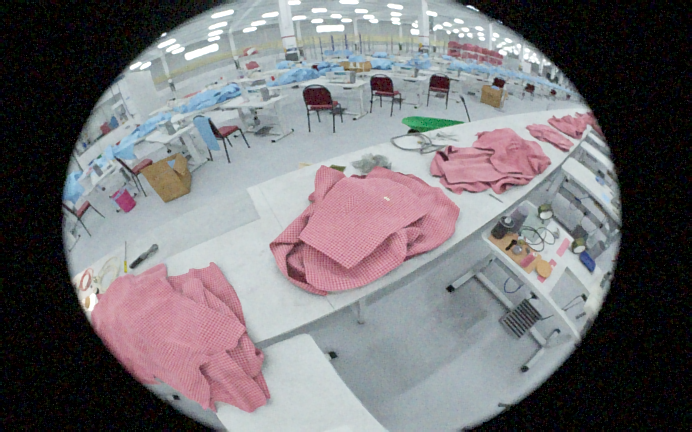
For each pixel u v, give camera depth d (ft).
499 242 3.098
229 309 2.412
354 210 3.173
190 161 10.663
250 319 2.465
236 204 3.994
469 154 4.338
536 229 3.181
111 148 8.947
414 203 3.424
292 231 3.092
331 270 2.836
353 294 2.655
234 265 3.053
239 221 3.673
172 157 8.635
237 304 2.601
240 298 2.677
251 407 1.635
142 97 15.584
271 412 1.650
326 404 1.761
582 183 4.034
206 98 10.974
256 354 2.184
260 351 2.208
